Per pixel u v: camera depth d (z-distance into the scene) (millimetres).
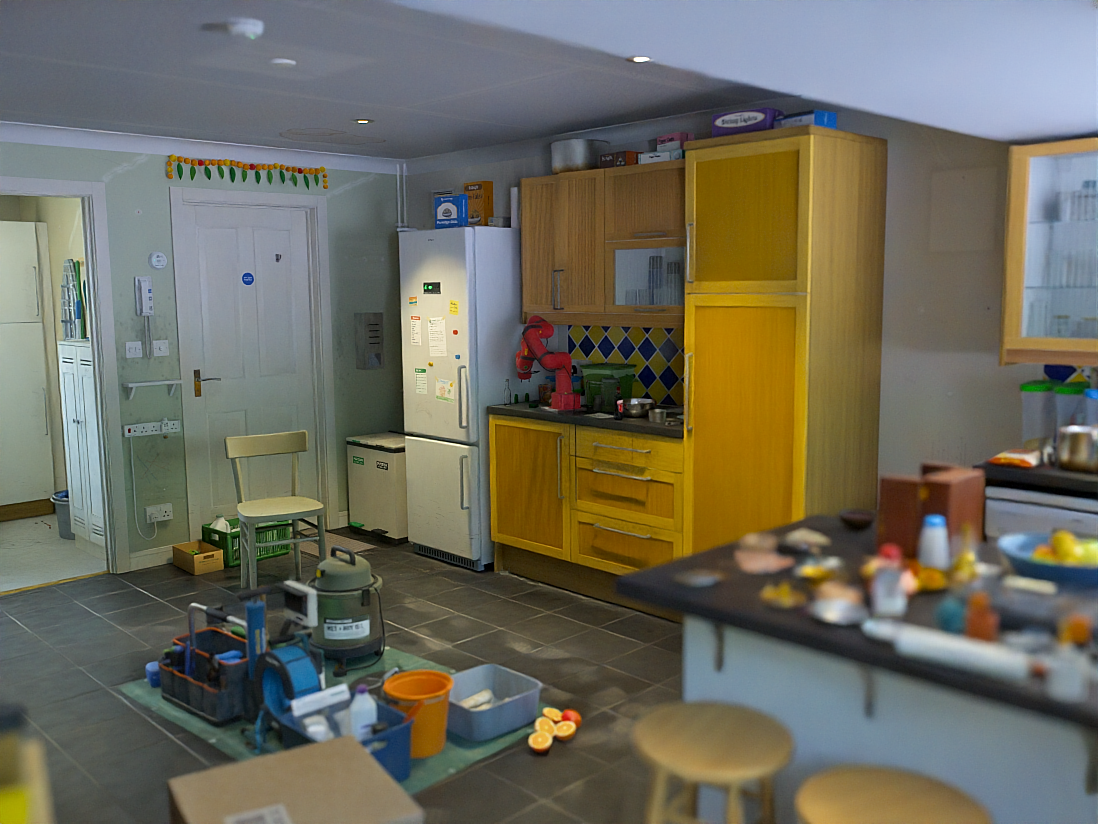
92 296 5238
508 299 5346
